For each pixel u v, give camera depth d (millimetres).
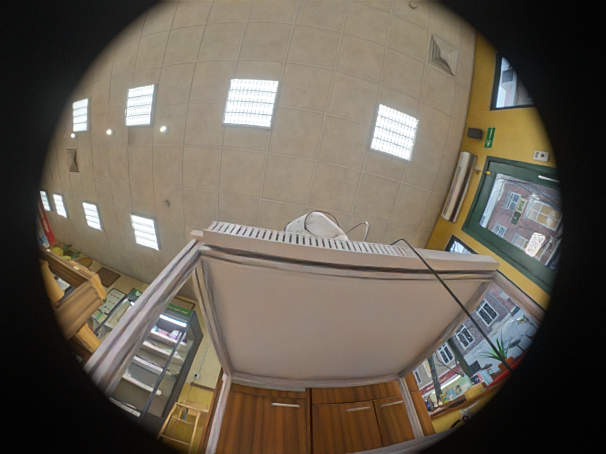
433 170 2127
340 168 2177
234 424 479
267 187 2284
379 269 364
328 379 656
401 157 2016
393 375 673
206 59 1579
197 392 1610
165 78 1631
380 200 2328
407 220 2437
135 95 1625
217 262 338
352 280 351
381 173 2184
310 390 724
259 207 2384
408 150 1995
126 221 2500
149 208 2398
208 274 384
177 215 2443
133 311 161
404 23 1307
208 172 2198
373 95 1792
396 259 338
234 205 2380
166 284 222
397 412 572
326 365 579
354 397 677
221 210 2410
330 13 1339
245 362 583
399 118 1822
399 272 351
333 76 1717
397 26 1343
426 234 2528
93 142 1877
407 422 510
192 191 2298
